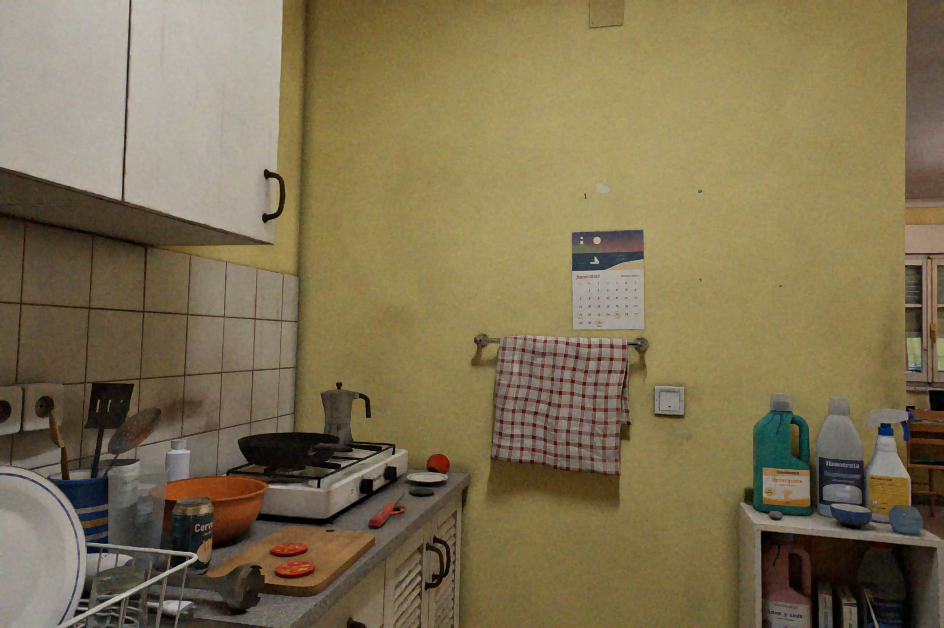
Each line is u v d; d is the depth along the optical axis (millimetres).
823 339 1826
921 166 4737
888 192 1809
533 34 2059
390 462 1802
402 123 2145
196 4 1191
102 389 1300
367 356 2131
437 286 2089
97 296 1367
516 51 2069
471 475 2032
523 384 1944
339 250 2173
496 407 1948
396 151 2144
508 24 2079
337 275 2170
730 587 1848
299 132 2200
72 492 1149
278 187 2072
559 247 2006
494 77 2081
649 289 1939
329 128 2204
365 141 2171
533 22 2061
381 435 2106
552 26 2046
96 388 1300
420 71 2139
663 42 1967
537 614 1965
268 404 2018
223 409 1794
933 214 5733
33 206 1083
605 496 1937
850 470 1690
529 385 1939
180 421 1623
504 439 1915
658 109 1960
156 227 1259
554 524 1967
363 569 1198
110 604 730
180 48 1150
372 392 2121
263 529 1390
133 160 1044
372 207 2154
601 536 1934
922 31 2754
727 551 1855
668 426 1907
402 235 2125
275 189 1458
